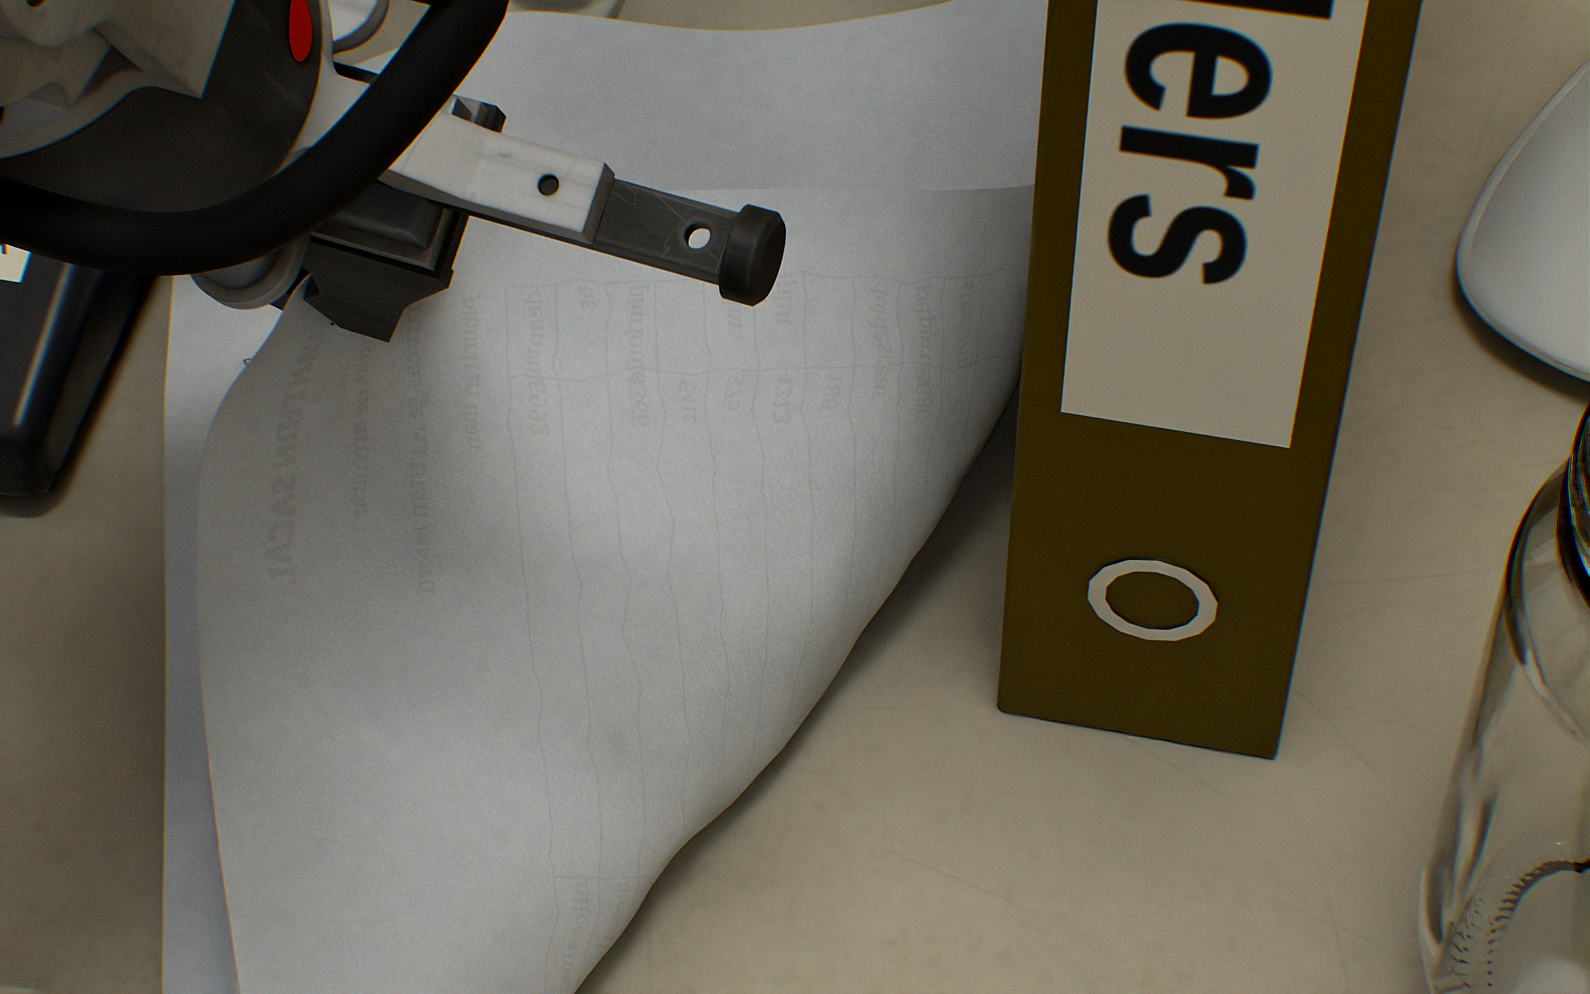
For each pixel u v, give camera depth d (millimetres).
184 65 382
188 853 563
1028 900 562
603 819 540
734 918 561
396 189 445
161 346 645
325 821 527
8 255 614
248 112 418
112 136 397
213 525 546
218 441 543
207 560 545
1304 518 526
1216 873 565
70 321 611
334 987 512
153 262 371
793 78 685
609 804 541
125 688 593
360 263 467
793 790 577
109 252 373
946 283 567
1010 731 584
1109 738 582
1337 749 580
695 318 561
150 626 602
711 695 553
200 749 570
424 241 452
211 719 534
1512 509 613
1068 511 538
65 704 592
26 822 576
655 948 558
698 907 562
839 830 571
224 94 410
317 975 511
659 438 560
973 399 578
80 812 577
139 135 401
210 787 568
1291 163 465
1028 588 556
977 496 617
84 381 619
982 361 576
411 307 557
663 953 557
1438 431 625
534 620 550
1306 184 468
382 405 558
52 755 585
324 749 535
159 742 586
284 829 524
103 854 572
